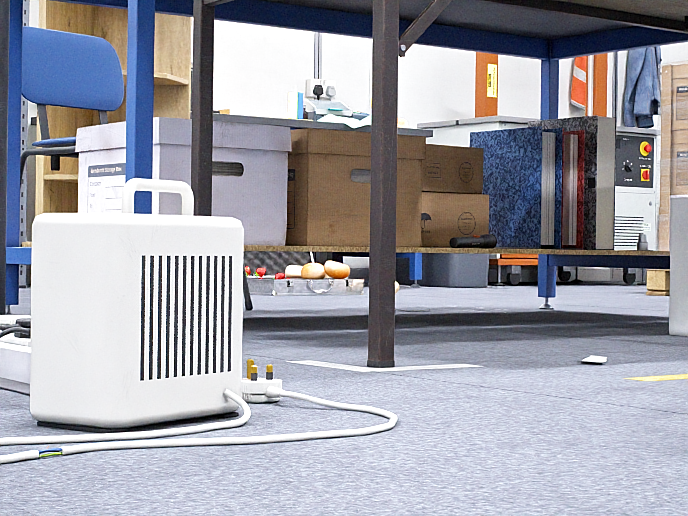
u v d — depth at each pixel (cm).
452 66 717.7
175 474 109.6
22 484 103.9
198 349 140.3
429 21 213.4
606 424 144.7
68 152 360.2
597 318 365.9
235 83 642.2
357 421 144.6
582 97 759.0
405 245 322.5
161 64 499.7
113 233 131.2
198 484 105.3
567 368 211.9
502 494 102.8
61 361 133.9
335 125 587.0
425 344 259.9
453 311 394.5
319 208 308.7
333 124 586.4
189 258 139.0
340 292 512.0
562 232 365.4
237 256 145.3
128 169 265.9
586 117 374.4
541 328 316.8
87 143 309.5
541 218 363.1
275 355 229.1
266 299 461.3
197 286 140.1
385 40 207.3
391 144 208.3
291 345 252.4
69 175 469.1
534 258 709.4
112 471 110.5
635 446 128.7
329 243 310.4
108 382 131.3
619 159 700.5
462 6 361.7
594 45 401.1
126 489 102.6
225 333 143.9
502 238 371.6
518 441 131.2
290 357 225.5
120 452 120.6
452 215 353.2
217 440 125.6
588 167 373.8
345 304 431.1
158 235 135.2
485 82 679.8
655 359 231.4
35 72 387.4
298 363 214.3
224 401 143.9
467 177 357.6
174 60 498.4
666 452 125.1
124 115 503.7
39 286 135.3
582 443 130.3
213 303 142.2
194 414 140.4
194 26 253.6
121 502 97.4
